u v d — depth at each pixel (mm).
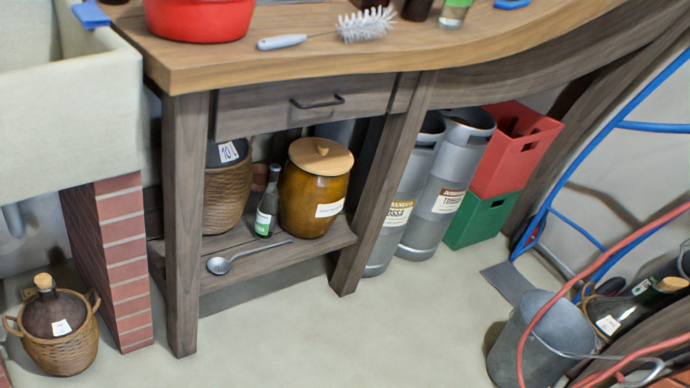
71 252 1674
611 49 1352
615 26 1288
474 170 1507
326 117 1027
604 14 1229
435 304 1704
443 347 1591
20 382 1385
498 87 1208
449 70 1074
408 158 1263
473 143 1423
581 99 1548
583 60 1318
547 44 1186
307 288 1698
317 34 841
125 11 905
